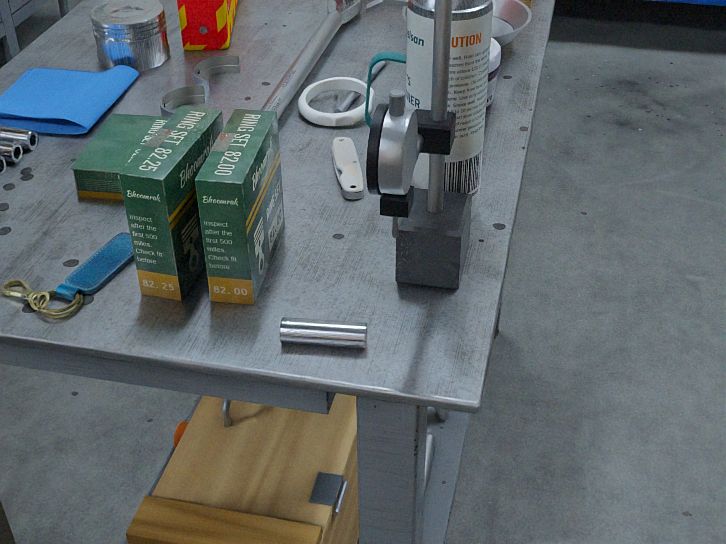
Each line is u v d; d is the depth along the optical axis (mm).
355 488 1345
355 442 1298
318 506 1191
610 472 1760
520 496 1717
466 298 752
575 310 2134
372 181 598
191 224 747
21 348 844
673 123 2820
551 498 1713
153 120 929
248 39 1154
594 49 3240
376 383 676
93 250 808
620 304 2149
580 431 1842
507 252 804
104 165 862
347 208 856
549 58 3187
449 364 691
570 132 2783
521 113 997
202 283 770
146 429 1857
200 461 1252
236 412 1322
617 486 1733
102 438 1840
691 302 2153
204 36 1120
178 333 722
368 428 769
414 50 745
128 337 718
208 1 1096
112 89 1024
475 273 778
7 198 875
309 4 1241
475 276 774
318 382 681
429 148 706
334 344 699
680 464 1774
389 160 589
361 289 762
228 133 739
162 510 1166
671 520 1672
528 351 2027
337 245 811
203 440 1281
